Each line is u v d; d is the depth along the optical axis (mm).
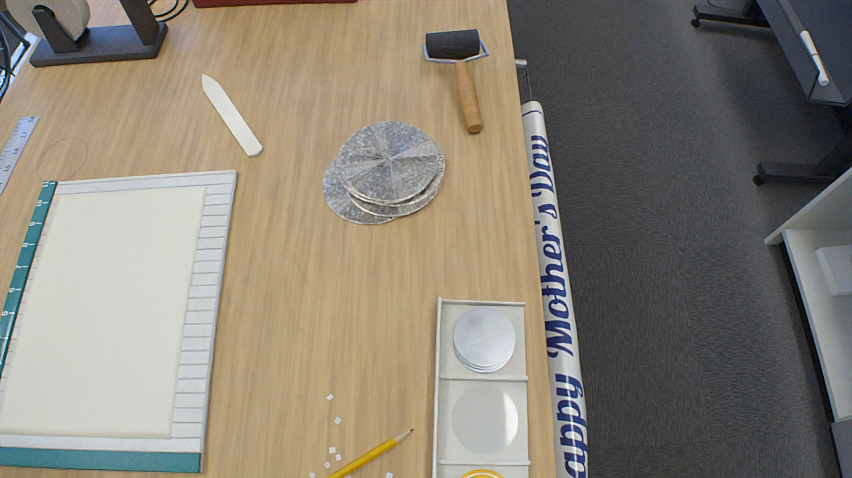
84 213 477
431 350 436
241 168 514
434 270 470
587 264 1481
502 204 504
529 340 442
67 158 516
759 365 1352
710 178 1644
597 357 1355
